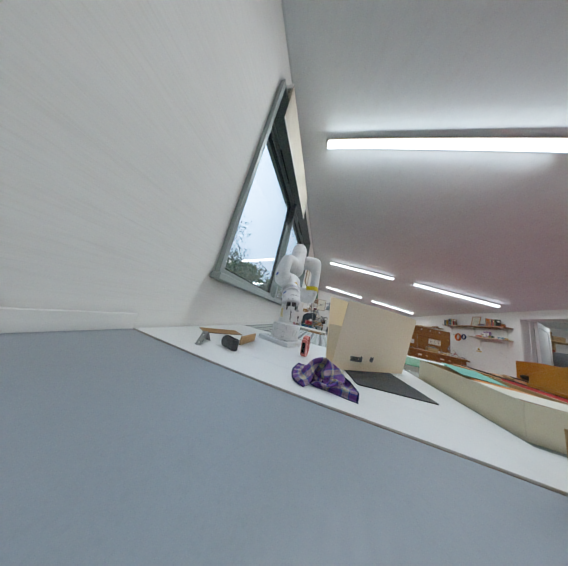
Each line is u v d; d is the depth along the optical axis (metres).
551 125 0.867
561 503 0.142
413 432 0.214
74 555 0.064
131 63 0.317
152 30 0.338
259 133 0.840
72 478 0.089
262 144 0.834
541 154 0.991
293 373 0.345
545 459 0.208
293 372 0.353
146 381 0.200
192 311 0.608
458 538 0.100
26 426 0.111
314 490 0.114
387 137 1.242
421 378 0.543
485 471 0.165
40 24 0.216
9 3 0.193
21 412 0.120
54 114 0.243
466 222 1.688
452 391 0.409
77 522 0.074
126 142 0.336
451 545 0.096
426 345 2.781
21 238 0.236
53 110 0.242
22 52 0.208
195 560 0.071
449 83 0.875
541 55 0.691
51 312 0.268
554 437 0.241
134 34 0.312
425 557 0.088
